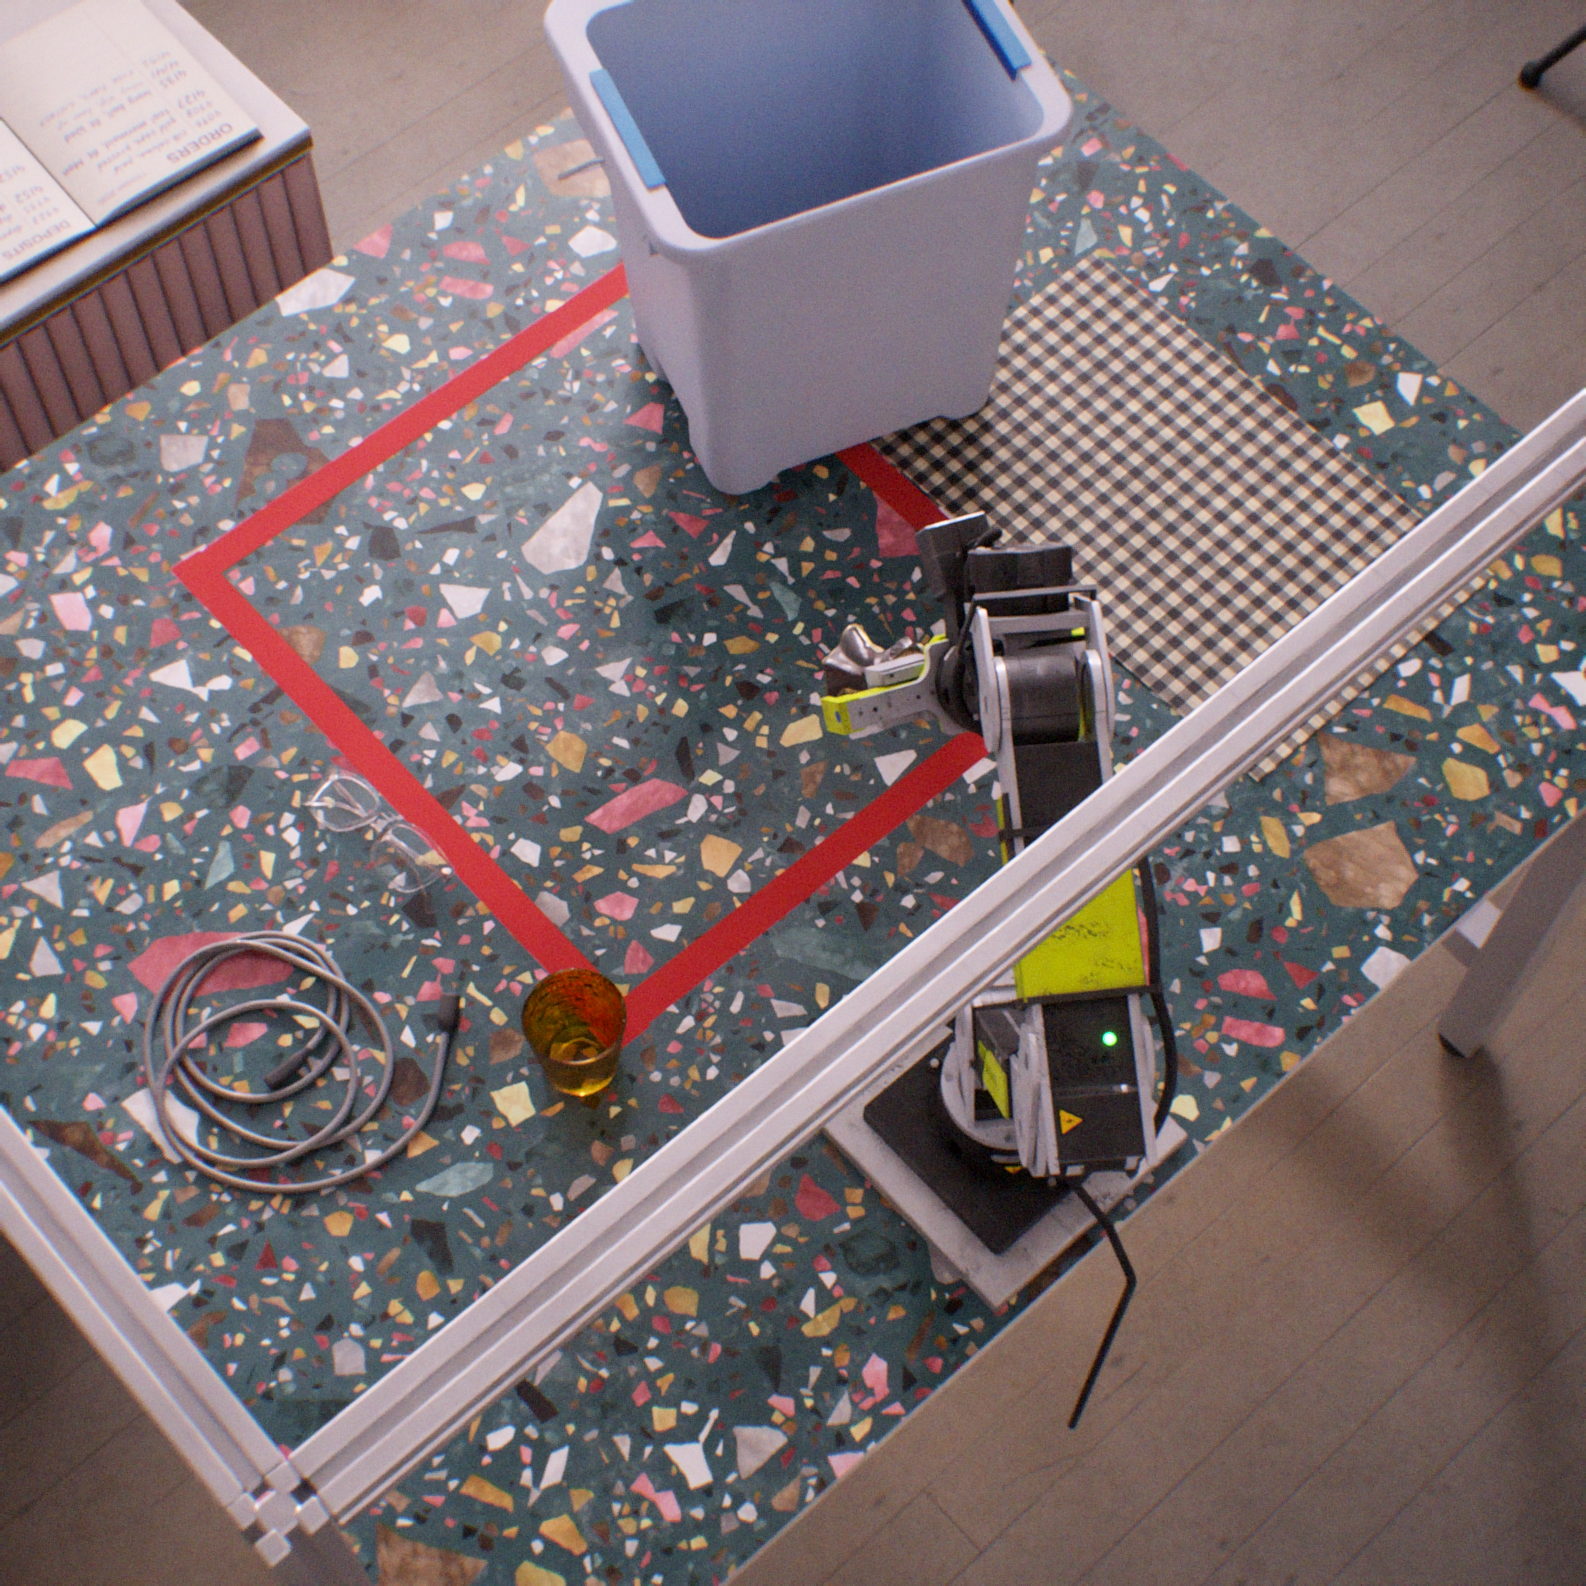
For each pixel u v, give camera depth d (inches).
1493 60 138.85
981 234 78.02
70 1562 101.68
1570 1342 106.28
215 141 96.33
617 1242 42.13
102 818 79.59
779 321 77.63
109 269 94.98
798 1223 73.76
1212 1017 76.82
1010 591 60.41
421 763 80.58
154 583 83.57
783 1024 76.60
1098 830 45.95
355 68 137.91
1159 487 85.55
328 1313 72.43
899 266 77.71
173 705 81.47
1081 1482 103.46
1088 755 59.13
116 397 100.45
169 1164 74.42
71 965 77.30
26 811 79.68
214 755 80.65
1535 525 49.92
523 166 91.80
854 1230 73.68
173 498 85.10
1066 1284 107.24
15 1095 75.36
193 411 86.74
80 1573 101.48
